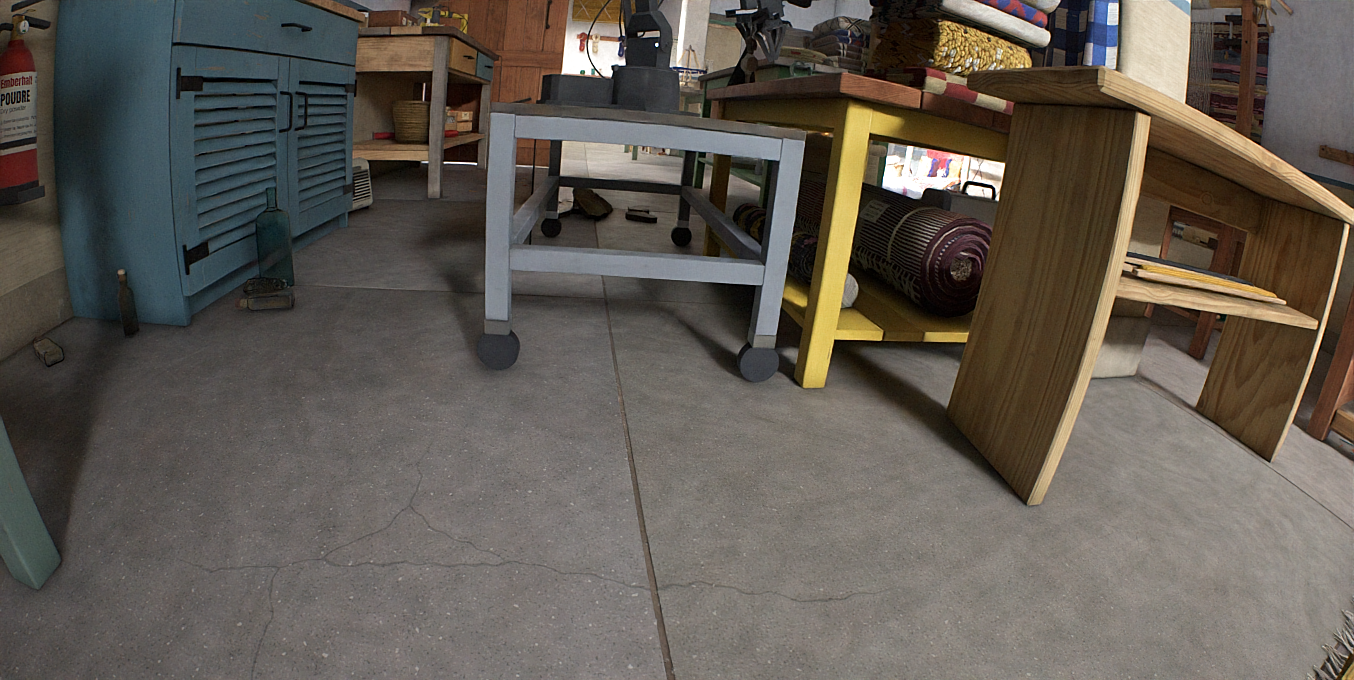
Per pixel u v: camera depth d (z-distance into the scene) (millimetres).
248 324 939
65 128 682
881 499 671
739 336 1178
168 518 436
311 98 1352
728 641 449
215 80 1275
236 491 513
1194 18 2506
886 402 940
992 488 697
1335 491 584
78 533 355
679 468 708
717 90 1490
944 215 1033
